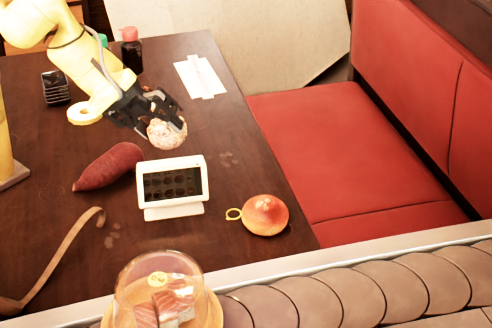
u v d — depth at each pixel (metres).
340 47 3.530
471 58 1.836
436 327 0.943
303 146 2.271
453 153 1.936
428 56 1.991
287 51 3.199
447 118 1.940
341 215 1.996
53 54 1.142
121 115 1.309
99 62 1.164
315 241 1.513
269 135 2.332
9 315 1.322
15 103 2.013
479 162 1.816
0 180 1.684
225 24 2.880
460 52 1.867
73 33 1.129
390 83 2.248
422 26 2.024
